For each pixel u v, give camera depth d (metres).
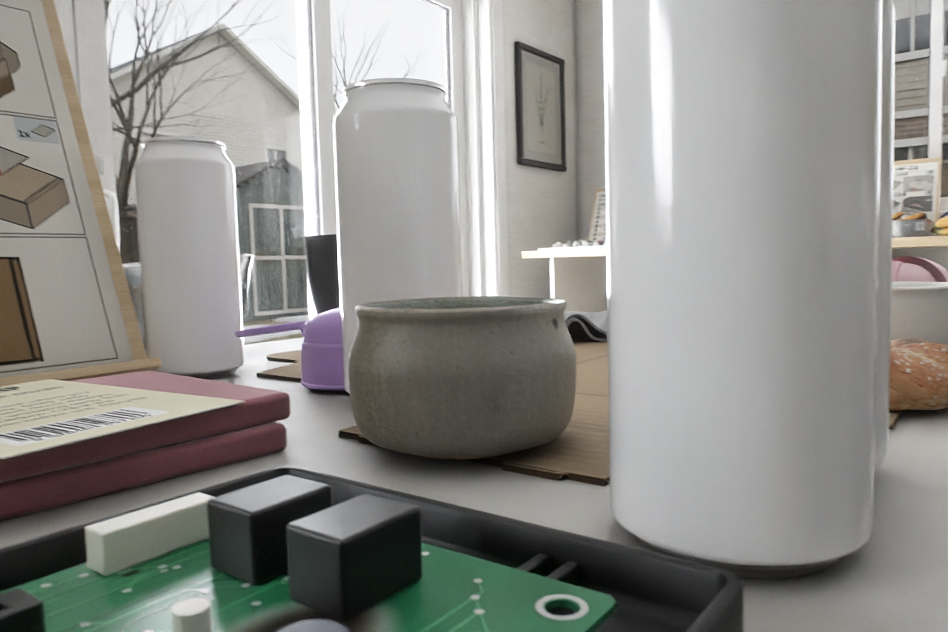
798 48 0.149
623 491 0.182
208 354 0.483
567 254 3.078
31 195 0.454
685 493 0.165
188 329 0.477
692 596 0.139
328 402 0.399
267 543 0.144
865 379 0.163
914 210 2.688
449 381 0.244
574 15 3.707
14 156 0.455
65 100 0.496
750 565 0.161
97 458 0.240
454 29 3.128
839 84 0.152
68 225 0.466
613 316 0.184
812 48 0.150
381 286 0.353
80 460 0.235
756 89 0.151
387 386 0.252
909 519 0.201
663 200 0.163
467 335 0.247
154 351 0.482
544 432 0.259
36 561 0.161
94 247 0.474
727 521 0.161
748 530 0.159
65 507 0.231
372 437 0.265
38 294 0.436
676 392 0.165
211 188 0.480
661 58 0.160
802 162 0.151
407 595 0.137
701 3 0.153
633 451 0.177
